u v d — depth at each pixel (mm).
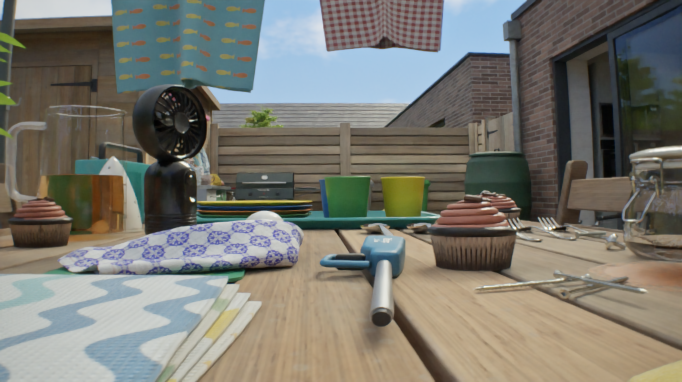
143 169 971
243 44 1906
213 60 1889
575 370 156
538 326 212
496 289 291
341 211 842
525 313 236
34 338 153
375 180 6489
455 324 220
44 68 3774
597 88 4473
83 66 3790
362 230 784
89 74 3791
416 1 1954
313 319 232
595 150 4542
